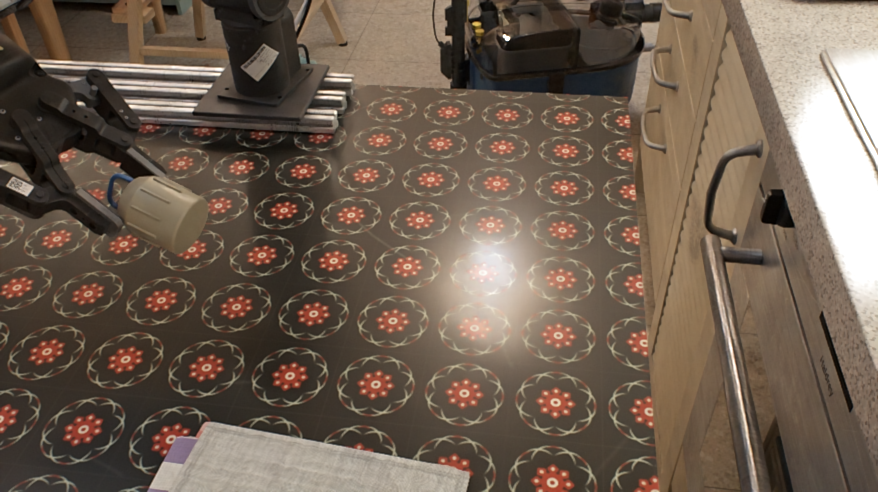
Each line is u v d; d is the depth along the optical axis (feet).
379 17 9.861
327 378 1.960
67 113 1.840
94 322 2.137
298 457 1.764
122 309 2.174
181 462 1.767
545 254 2.306
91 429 1.858
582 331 2.061
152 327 2.116
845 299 1.624
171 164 2.734
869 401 1.473
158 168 1.938
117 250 2.375
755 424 2.128
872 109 2.125
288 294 2.203
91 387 1.958
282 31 2.867
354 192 2.574
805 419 2.149
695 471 3.463
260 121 2.881
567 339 2.040
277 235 2.410
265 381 1.958
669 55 5.231
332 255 2.329
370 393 1.919
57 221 2.496
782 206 2.360
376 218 2.463
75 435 1.846
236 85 2.900
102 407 1.908
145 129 2.923
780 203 2.366
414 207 2.502
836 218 1.800
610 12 6.788
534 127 2.858
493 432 1.820
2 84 1.770
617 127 2.842
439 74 8.635
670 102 5.032
